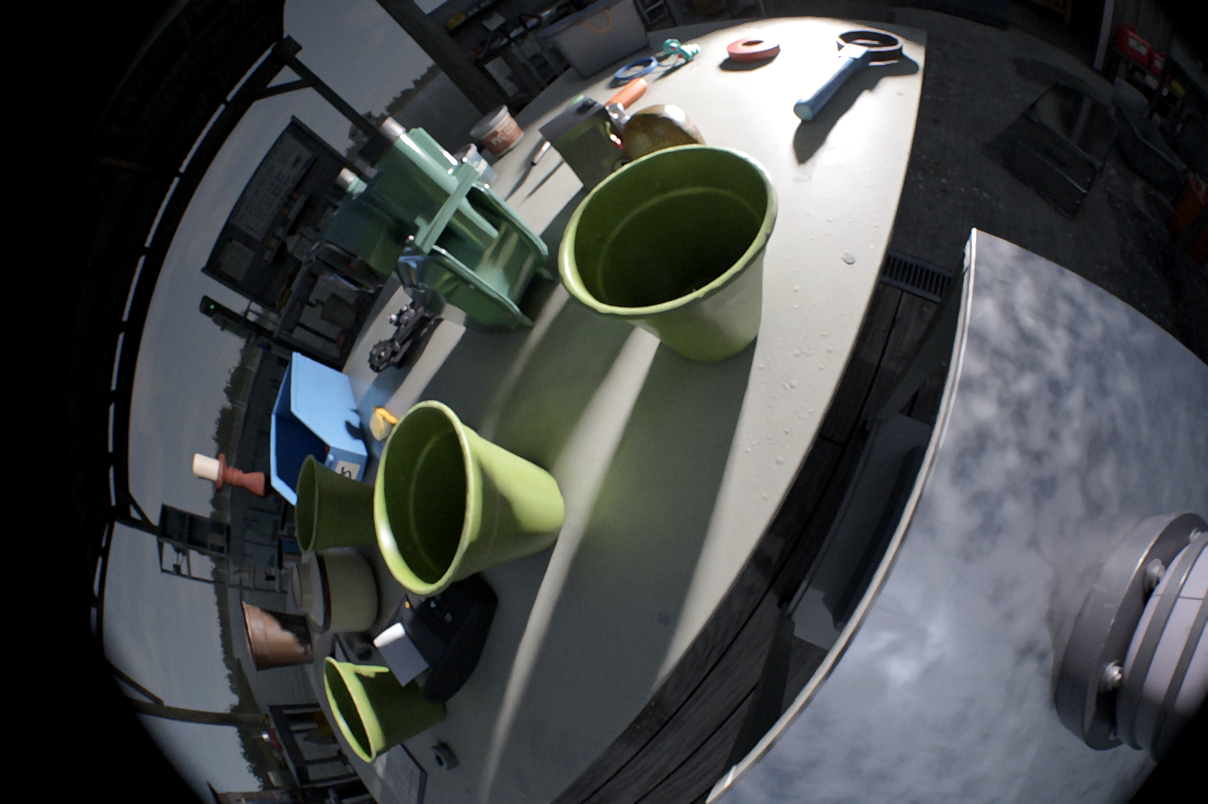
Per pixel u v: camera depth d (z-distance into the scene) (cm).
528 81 236.6
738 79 38.0
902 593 18.1
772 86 34.9
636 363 27.6
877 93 28.7
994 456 18.3
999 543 16.2
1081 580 11.3
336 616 23.6
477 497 16.2
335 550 29.1
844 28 36.5
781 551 92.5
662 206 21.6
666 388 26.0
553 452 27.8
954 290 28.6
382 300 55.6
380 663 27.7
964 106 113.9
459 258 23.7
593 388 28.4
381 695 17.2
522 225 26.2
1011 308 20.5
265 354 181.4
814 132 29.6
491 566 19.0
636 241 22.7
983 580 15.8
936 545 18.3
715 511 21.7
